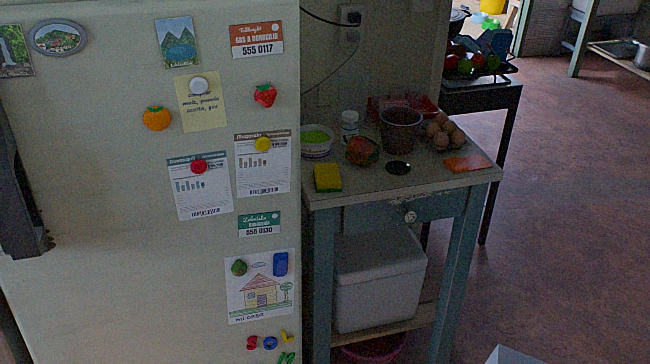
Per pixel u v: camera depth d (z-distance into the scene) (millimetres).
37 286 1024
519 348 1983
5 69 798
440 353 1839
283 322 1269
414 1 1593
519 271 2321
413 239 1757
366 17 1606
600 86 3954
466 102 1995
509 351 1182
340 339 1753
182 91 894
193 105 913
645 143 3264
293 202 1085
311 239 1430
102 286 1066
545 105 3675
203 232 1063
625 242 2494
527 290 2228
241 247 1111
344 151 1490
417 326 1816
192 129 936
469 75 1946
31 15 774
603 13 4043
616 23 4137
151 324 1157
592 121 3492
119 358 1185
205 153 969
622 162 3079
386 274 1659
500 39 1959
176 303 1144
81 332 1115
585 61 4362
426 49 1722
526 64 4285
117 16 804
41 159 891
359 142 1394
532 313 2125
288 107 966
